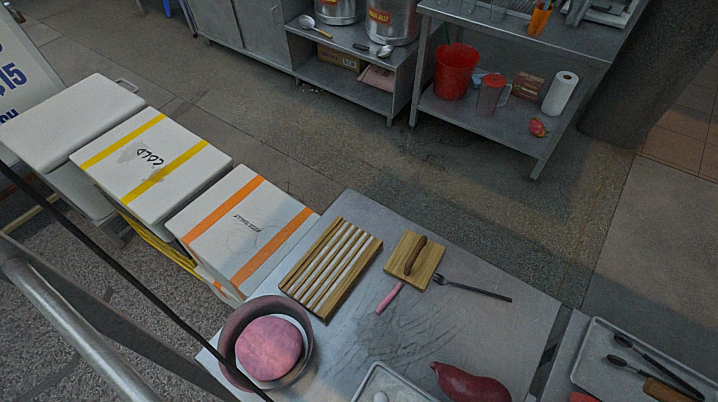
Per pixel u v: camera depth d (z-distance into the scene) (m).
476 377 0.770
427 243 1.019
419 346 0.876
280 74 2.827
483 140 2.363
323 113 2.551
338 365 0.855
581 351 0.843
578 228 1.962
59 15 3.434
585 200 2.068
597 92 2.197
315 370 0.850
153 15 3.401
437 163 2.256
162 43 3.119
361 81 2.542
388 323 0.910
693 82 2.656
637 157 2.248
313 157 2.308
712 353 1.584
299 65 2.649
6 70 1.586
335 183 2.181
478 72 2.457
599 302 1.724
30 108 1.716
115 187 1.395
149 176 1.425
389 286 0.967
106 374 0.340
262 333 0.840
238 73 2.846
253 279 1.182
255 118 2.536
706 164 2.203
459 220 2.008
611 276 1.799
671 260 1.842
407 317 0.918
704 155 2.245
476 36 3.077
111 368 0.342
